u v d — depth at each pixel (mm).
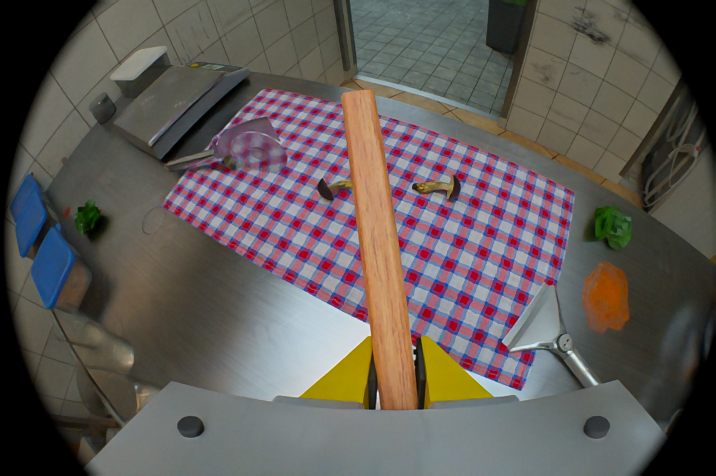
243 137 417
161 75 592
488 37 2058
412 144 490
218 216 458
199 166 511
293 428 56
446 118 516
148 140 474
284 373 354
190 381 351
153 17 664
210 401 62
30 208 416
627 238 359
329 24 1522
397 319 110
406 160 475
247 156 456
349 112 123
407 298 384
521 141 1644
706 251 1033
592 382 289
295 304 392
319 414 61
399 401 106
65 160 621
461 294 379
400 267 114
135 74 571
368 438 53
